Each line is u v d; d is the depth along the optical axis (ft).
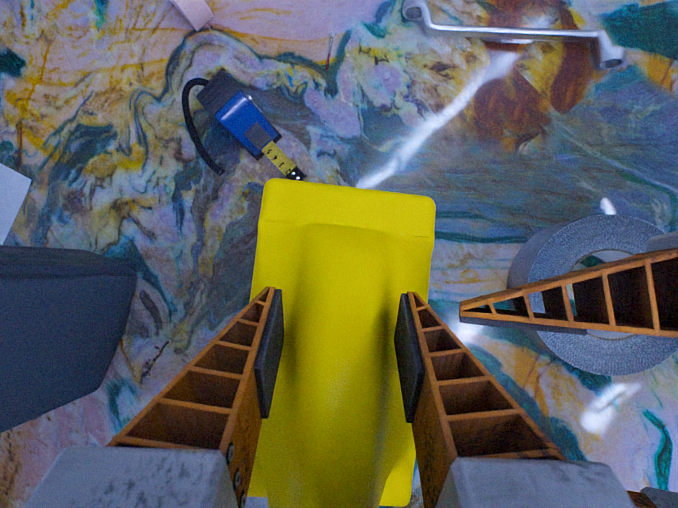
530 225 1.207
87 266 1.111
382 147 1.258
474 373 0.297
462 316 0.342
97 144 1.359
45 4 1.391
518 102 1.219
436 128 1.242
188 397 0.284
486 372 0.286
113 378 1.334
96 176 1.356
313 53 1.288
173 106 1.334
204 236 1.312
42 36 1.389
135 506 0.184
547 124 1.208
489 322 0.334
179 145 1.328
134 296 1.332
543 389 1.192
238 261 1.298
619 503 0.193
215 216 1.310
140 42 1.351
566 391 1.186
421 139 1.246
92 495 0.187
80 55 1.373
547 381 1.192
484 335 1.213
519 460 0.214
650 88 1.181
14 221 1.384
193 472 0.199
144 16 1.352
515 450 0.264
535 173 1.209
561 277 0.346
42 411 1.067
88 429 1.339
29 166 1.383
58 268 1.009
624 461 1.165
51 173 1.374
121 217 1.344
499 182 1.219
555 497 0.195
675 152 1.169
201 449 0.223
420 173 1.244
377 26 1.269
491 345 1.211
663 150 1.173
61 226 1.366
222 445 0.226
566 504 0.192
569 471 0.207
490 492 0.195
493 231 1.218
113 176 1.350
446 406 0.290
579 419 1.180
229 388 0.280
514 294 0.326
